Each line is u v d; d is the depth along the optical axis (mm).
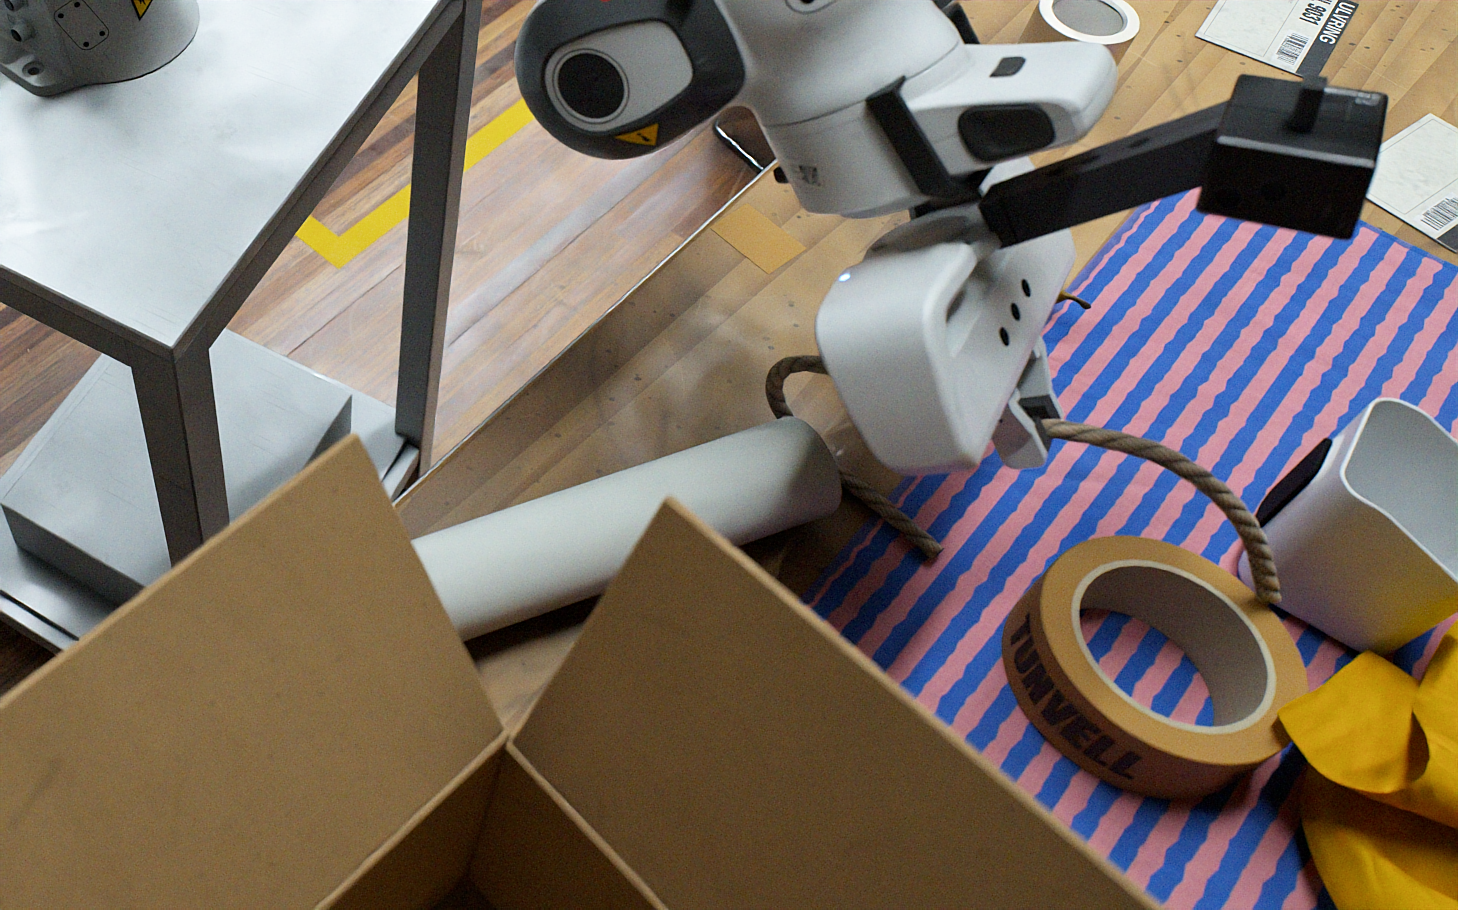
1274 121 477
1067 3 866
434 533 660
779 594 367
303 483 418
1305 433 711
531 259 1963
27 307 884
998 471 707
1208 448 708
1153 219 815
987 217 558
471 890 583
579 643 426
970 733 618
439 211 1273
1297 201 463
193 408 875
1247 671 596
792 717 372
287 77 962
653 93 578
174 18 972
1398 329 751
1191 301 773
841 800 366
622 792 426
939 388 512
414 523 709
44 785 380
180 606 399
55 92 964
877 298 536
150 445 924
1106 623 648
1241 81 506
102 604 1479
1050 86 509
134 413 1529
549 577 636
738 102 581
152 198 890
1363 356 740
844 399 542
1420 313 757
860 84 540
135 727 393
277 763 416
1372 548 586
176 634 398
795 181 584
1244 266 787
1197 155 494
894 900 360
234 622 407
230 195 887
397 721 437
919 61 536
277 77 963
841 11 535
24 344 1914
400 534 435
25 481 1477
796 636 366
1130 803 593
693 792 404
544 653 657
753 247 821
